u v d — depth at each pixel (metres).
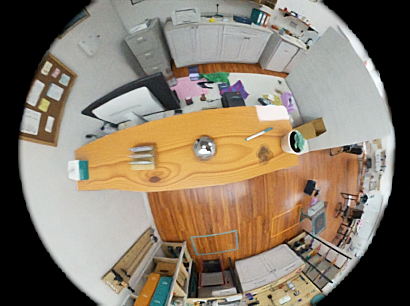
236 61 1.607
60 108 0.206
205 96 0.756
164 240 1.294
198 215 1.358
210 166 0.369
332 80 0.284
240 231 1.324
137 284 0.322
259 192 1.394
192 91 0.757
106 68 0.618
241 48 1.218
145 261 0.717
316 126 0.566
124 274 0.313
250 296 0.368
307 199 1.362
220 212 1.364
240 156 0.374
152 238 1.014
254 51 1.259
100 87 0.618
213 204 1.377
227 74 0.757
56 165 0.200
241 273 0.866
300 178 1.411
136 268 0.499
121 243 0.570
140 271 0.530
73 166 0.293
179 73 1.603
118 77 0.879
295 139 0.303
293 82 0.714
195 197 1.387
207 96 0.756
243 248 1.279
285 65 1.376
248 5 0.480
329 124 0.453
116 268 0.295
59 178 0.210
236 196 1.390
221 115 0.389
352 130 0.237
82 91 0.398
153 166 0.340
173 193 1.391
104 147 0.375
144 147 0.323
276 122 0.389
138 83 0.305
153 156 0.355
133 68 1.186
